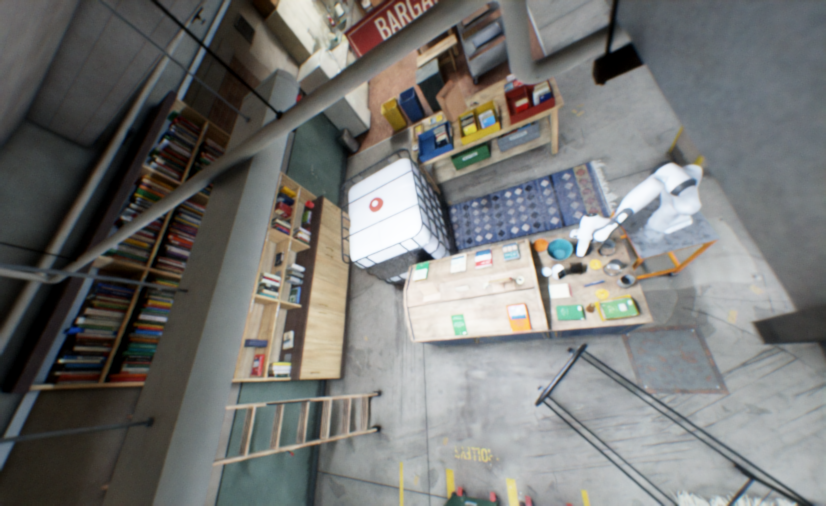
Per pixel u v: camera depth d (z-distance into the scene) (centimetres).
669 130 275.7
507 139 328.5
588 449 223.8
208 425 52.0
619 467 156.6
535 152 344.6
